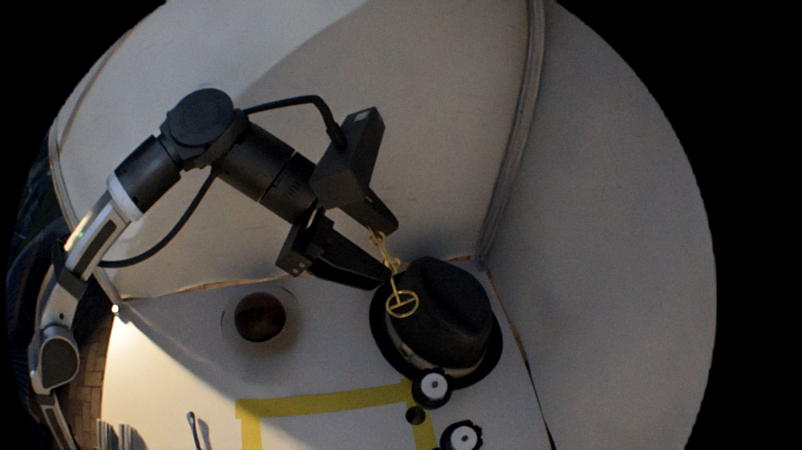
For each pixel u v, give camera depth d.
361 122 0.236
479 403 0.526
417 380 0.400
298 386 0.541
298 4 0.249
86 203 0.397
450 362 0.521
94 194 0.387
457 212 0.610
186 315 0.616
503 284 0.645
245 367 0.556
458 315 0.512
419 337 0.527
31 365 0.140
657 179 0.190
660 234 0.212
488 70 0.360
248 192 0.251
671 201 0.172
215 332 0.596
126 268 0.555
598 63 0.184
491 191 0.587
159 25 0.179
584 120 0.294
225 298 0.645
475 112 0.429
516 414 0.510
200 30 0.238
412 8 0.271
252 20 0.254
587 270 0.385
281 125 0.416
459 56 0.345
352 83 0.379
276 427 0.494
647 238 0.241
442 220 0.621
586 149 0.317
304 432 0.492
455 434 0.365
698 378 0.123
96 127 0.281
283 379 0.547
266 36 0.285
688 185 0.116
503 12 0.250
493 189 0.583
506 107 0.425
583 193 0.358
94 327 1.510
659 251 0.220
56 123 0.171
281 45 0.305
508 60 0.341
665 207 0.189
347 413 0.515
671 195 0.169
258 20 0.256
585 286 0.394
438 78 0.383
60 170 0.295
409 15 0.283
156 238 0.523
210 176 0.232
